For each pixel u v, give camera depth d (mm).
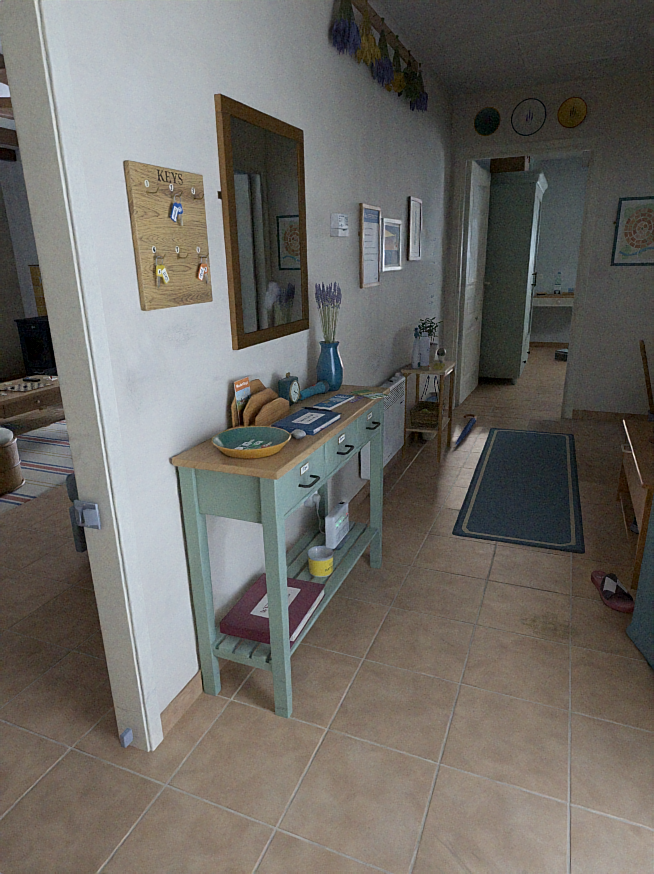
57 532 2969
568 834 1377
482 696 1809
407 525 2960
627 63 3742
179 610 1702
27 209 6317
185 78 1486
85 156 1213
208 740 1667
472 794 1482
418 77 3250
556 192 7696
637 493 2481
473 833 1383
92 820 1436
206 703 1806
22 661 2015
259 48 1799
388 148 3079
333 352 2256
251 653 1745
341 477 2911
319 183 2312
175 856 1345
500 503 3183
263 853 1349
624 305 4385
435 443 4227
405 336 3803
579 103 4103
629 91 3987
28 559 2706
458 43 3317
